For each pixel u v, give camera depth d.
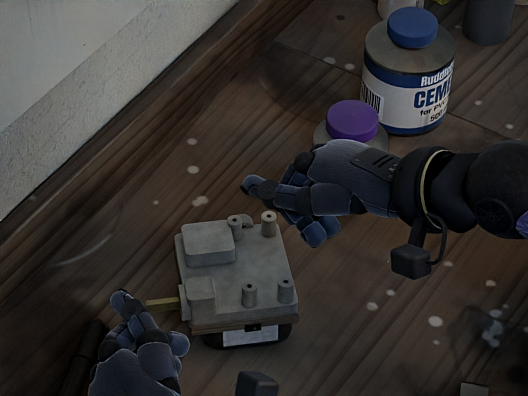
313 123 1.364
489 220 0.940
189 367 1.148
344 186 1.016
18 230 1.165
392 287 1.212
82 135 1.235
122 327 0.978
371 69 1.313
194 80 1.333
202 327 1.115
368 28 1.471
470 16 1.438
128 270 1.224
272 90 1.399
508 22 1.438
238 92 1.396
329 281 1.217
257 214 1.274
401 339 1.171
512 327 1.181
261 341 1.156
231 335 1.144
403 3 1.453
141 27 1.247
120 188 1.292
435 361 1.154
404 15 1.303
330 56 1.438
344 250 1.243
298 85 1.404
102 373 0.944
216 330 1.120
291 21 1.474
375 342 1.168
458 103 1.386
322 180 1.025
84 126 1.231
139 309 0.967
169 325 1.180
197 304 1.097
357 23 1.477
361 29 1.470
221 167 1.319
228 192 1.295
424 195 0.983
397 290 1.210
